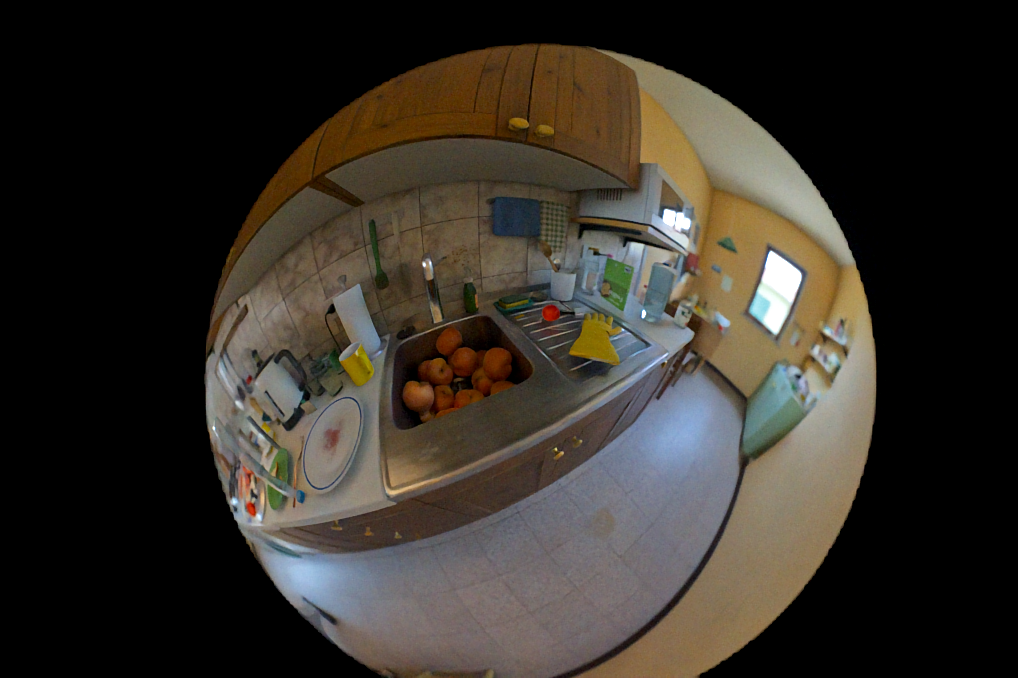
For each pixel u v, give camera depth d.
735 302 1.301
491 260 0.575
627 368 0.421
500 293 0.689
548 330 0.533
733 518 0.516
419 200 0.278
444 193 0.303
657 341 0.534
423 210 0.310
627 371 0.414
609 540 0.729
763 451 0.743
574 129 0.114
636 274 1.055
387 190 0.170
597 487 0.993
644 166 0.222
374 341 0.408
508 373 0.484
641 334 0.556
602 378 0.392
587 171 0.251
